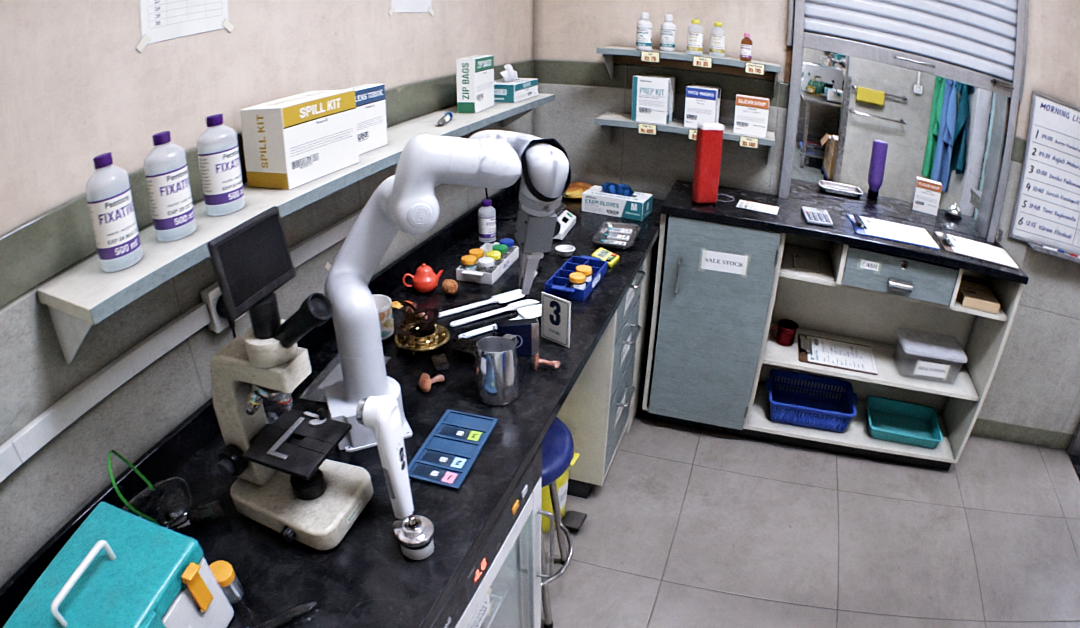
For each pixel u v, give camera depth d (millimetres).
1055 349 2027
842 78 7310
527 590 1367
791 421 2346
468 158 958
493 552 1018
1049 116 1642
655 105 2098
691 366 2311
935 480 2128
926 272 1842
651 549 1934
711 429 2492
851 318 2357
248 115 962
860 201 2272
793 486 2175
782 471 2255
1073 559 1583
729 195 2212
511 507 1073
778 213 2046
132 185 807
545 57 2327
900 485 2127
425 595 792
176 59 828
